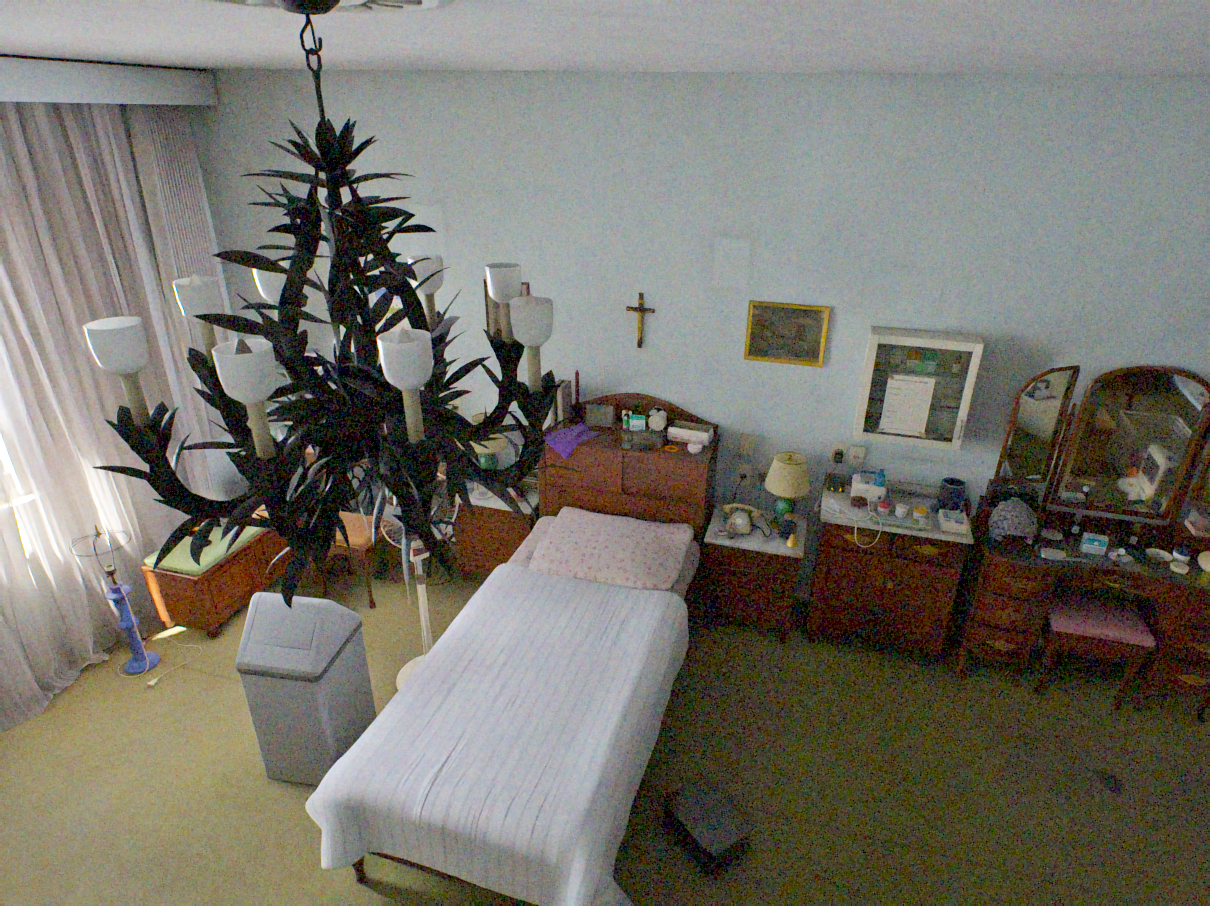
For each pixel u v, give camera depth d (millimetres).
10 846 2838
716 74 3330
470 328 4215
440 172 3880
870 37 1763
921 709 3587
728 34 1761
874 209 3380
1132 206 3103
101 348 1108
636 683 2917
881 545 3624
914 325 3541
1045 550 3438
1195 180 3007
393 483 1152
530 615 3312
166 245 3989
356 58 2899
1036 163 3134
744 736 3410
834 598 3820
